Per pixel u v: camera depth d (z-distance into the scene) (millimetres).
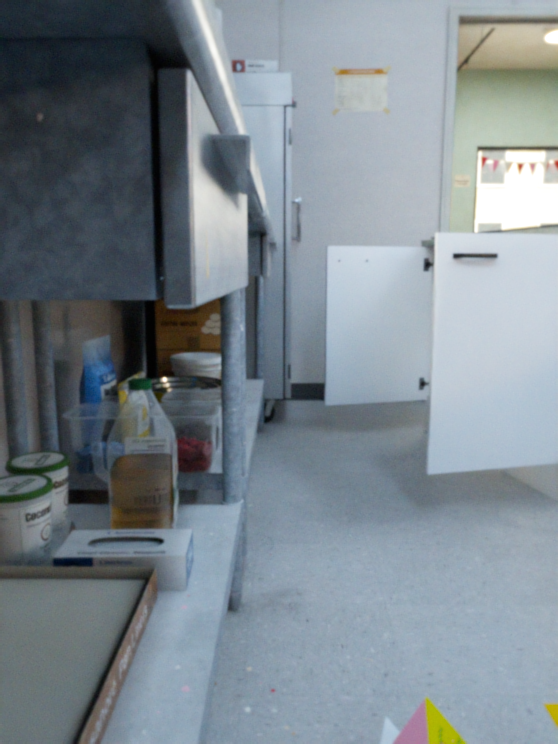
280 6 3217
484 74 7563
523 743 978
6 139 327
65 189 331
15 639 773
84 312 2044
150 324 3057
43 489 1027
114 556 950
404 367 2801
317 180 3362
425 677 1137
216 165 437
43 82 323
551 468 2029
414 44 3243
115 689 707
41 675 705
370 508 1944
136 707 704
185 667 775
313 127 3317
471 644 1237
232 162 498
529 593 1432
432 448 1800
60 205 333
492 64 7376
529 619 1326
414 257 2727
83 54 320
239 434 1298
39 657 737
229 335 1253
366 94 3286
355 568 1552
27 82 323
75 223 334
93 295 341
